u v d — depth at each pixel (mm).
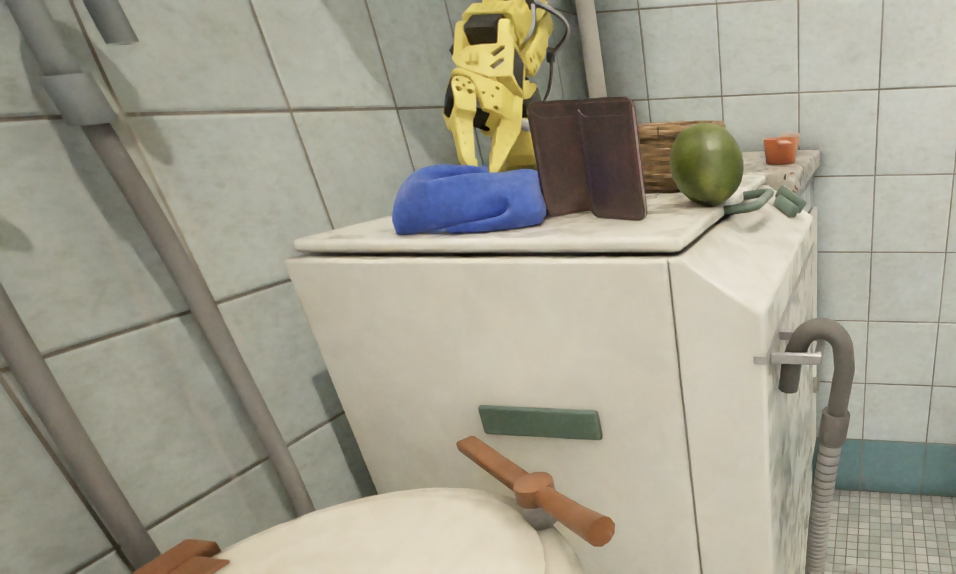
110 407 460
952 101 1093
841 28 1070
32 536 420
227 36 531
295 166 598
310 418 627
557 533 466
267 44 566
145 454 484
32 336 416
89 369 447
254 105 556
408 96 739
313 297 533
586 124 515
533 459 576
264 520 583
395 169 724
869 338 1330
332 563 418
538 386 536
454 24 813
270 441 540
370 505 481
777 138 955
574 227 518
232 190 540
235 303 547
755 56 1113
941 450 1429
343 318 538
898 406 1395
